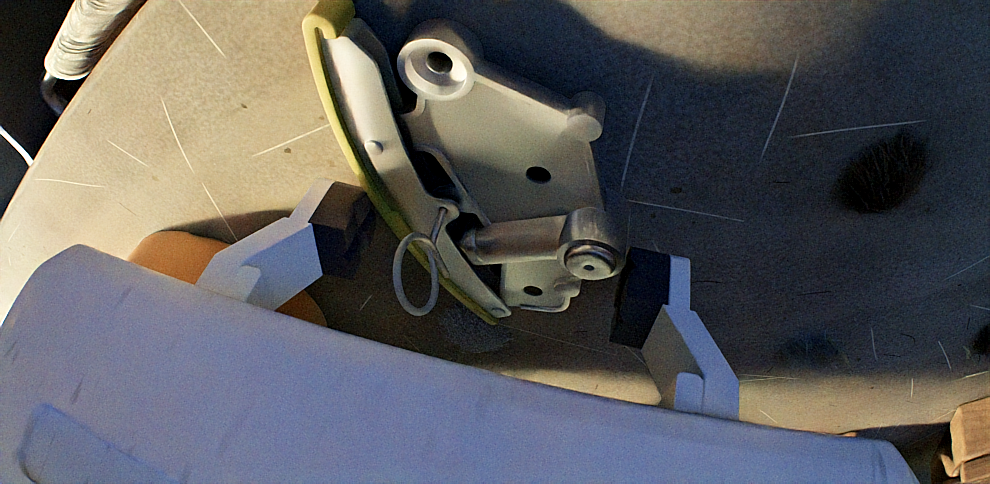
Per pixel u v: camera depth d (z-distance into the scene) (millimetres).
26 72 266
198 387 89
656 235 150
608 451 88
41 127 276
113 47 123
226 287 113
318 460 83
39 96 275
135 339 93
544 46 109
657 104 116
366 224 145
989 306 148
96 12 200
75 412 81
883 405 219
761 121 113
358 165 131
